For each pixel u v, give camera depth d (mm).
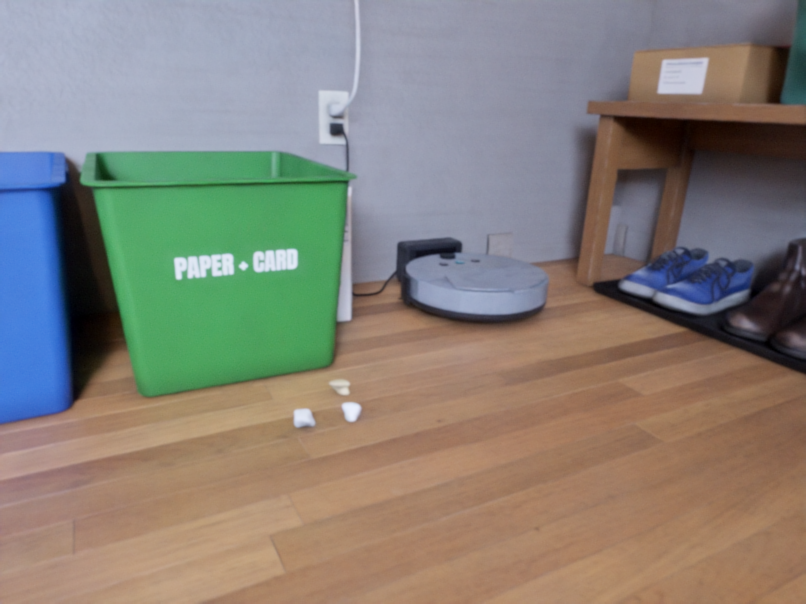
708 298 1320
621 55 1647
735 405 929
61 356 805
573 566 590
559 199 1706
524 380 986
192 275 837
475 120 1490
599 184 1439
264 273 885
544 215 1698
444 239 1512
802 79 1094
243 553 591
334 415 855
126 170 1126
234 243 847
